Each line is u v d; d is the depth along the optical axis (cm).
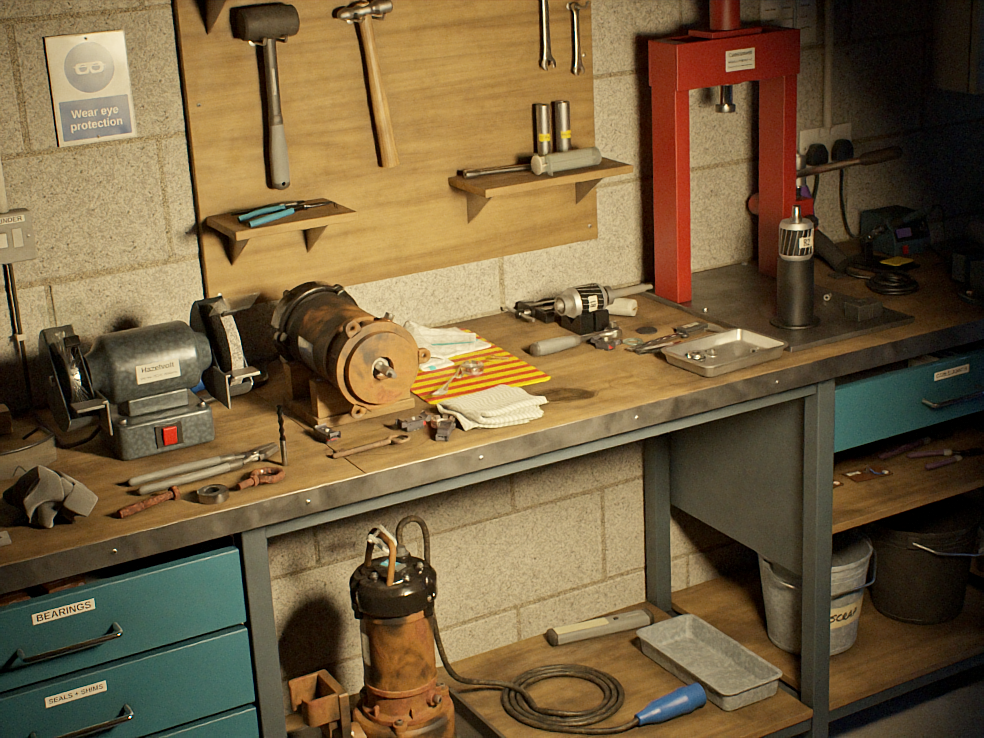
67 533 231.0
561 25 313.5
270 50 281.5
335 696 286.0
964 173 380.4
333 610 324.1
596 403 271.8
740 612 354.3
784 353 292.1
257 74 285.3
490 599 343.1
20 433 271.5
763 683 315.9
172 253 288.3
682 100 308.8
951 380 311.1
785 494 315.5
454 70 304.4
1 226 268.2
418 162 305.6
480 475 261.8
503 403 268.6
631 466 352.8
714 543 370.9
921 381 307.0
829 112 352.3
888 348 295.5
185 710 245.8
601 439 272.3
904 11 358.4
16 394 280.5
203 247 288.7
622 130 329.2
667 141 312.8
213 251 289.7
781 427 312.3
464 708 315.5
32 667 231.5
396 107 300.4
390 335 259.2
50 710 234.6
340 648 327.2
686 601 360.5
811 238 298.2
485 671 335.0
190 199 287.2
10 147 269.2
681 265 318.8
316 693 294.6
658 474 349.2
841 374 291.3
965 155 379.1
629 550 358.8
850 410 299.6
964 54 356.4
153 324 289.6
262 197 291.7
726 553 373.5
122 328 286.9
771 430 315.3
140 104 278.3
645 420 271.5
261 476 244.3
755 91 343.8
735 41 310.4
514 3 307.2
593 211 328.4
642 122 331.2
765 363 287.3
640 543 359.8
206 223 287.6
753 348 290.6
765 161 329.9
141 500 241.3
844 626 332.2
